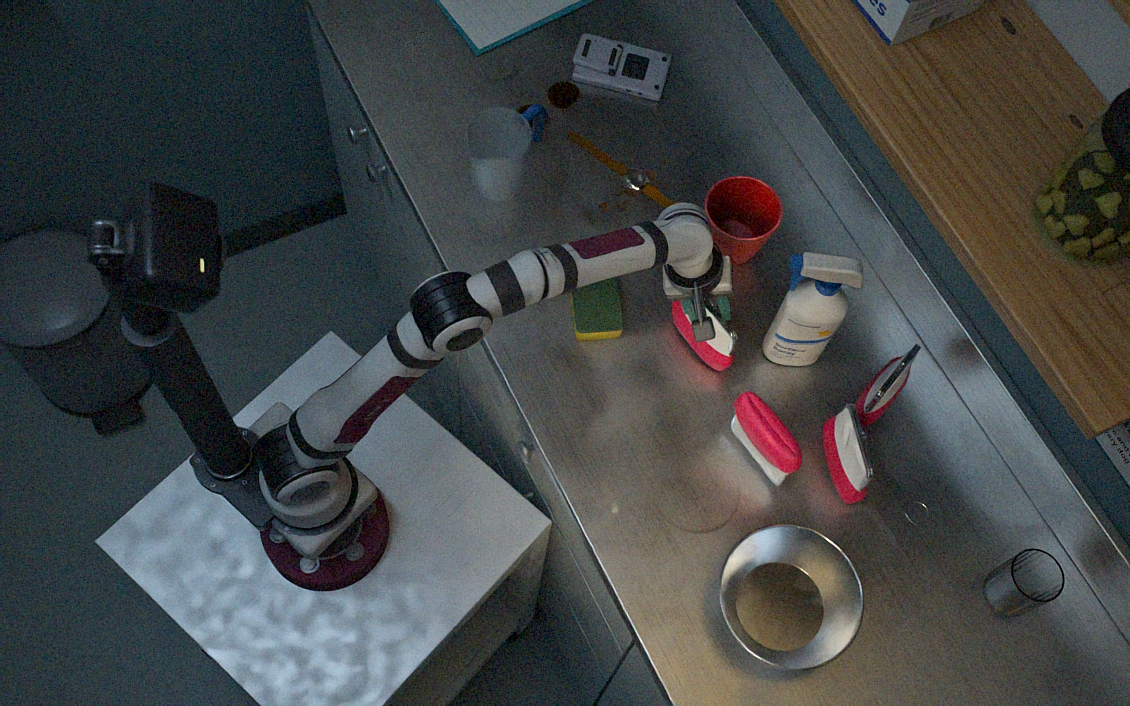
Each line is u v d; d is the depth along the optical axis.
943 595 1.456
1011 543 1.494
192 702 2.178
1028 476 1.505
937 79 1.146
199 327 2.511
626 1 1.834
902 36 1.151
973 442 1.551
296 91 2.228
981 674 1.417
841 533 1.481
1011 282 1.051
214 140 2.238
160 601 1.534
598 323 1.547
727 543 1.463
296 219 2.587
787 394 1.560
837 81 1.149
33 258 2.121
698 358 1.572
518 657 2.263
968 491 1.520
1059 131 1.130
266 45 2.083
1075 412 1.011
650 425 1.524
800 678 1.397
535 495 1.783
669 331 1.586
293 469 1.285
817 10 1.173
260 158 2.351
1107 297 1.052
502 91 1.739
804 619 1.425
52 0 1.782
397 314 2.442
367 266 2.609
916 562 1.472
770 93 1.729
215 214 0.994
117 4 1.847
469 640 2.052
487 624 2.067
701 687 1.383
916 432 1.551
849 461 1.452
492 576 1.585
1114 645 1.446
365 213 2.284
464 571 1.584
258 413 1.659
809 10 1.172
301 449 1.259
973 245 1.065
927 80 1.145
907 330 1.617
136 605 2.247
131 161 2.178
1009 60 1.165
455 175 1.667
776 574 1.446
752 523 1.477
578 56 1.739
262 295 2.556
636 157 1.707
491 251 1.618
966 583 1.466
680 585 1.435
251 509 1.402
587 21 1.810
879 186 1.595
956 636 1.435
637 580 1.433
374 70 1.736
